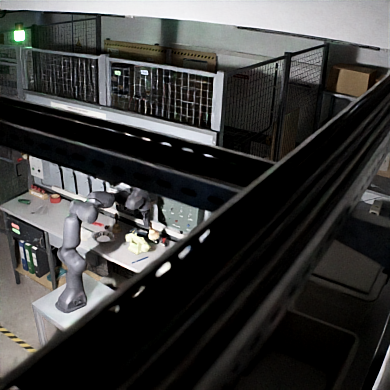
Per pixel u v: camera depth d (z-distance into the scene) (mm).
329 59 4673
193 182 753
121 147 963
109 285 3964
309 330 1059
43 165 3977
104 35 6118
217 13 2510
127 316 481
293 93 5040
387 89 1680
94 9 2949
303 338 1073
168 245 3519
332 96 4771
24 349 3577
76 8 3026
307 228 726
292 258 588
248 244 656
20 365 386
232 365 414
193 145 911
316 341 1057
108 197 2875
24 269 4229
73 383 416
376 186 4492
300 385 998
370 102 1354
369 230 760
